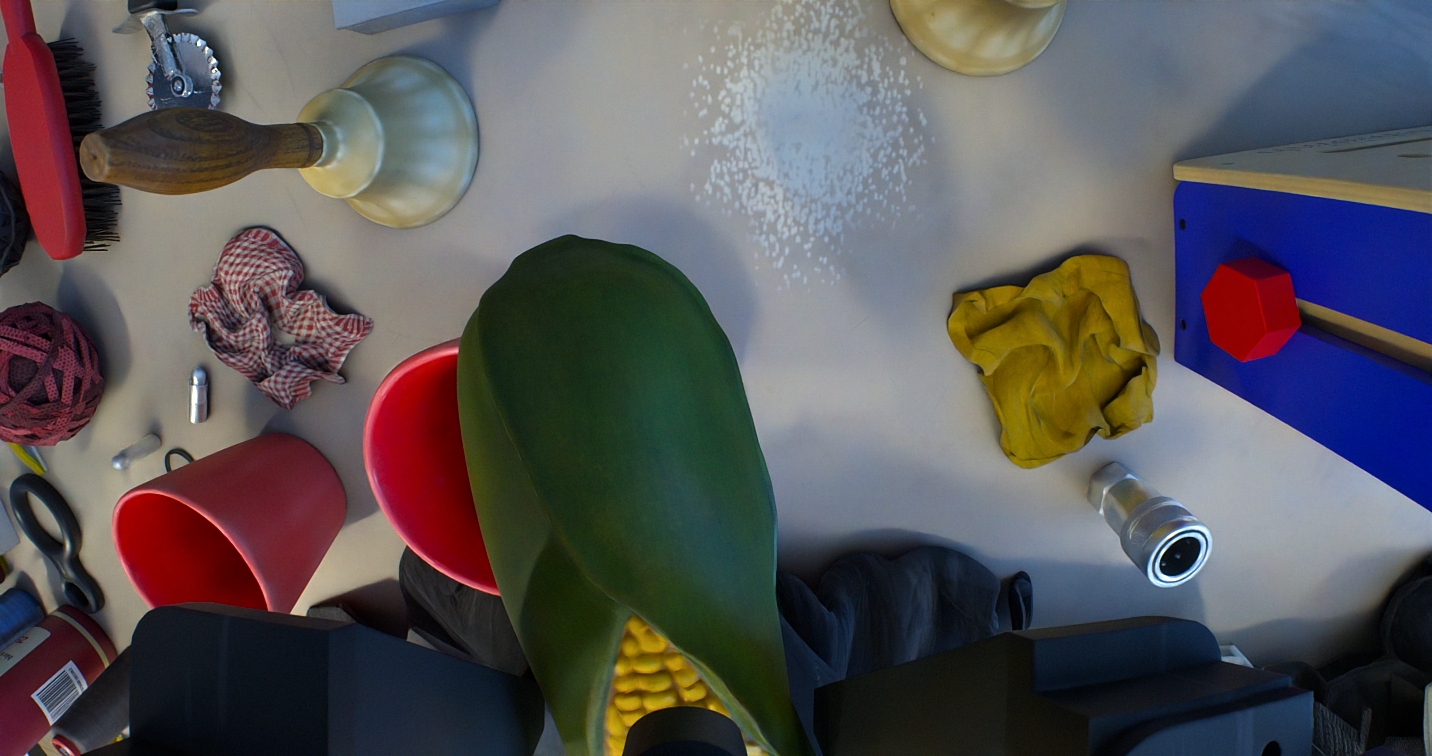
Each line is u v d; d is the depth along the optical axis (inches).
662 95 9.86
